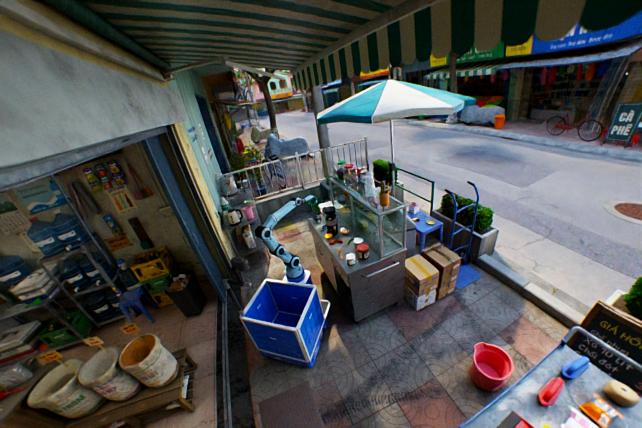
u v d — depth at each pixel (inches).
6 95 16.12
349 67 57.73
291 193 184.40
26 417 52.98
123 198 102.15
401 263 85.60
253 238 153.25
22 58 18.33
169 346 96.04
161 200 109.41
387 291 89.50
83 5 32.70
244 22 46.18
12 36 18.09
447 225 124.95
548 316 78.95
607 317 46.24
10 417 50.69
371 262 79.64
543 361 39.40
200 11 39.90
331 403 69.38
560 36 18.32
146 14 39.57
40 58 20.22
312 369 80.63
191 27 48.14
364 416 64.47
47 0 27.80
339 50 59.39
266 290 89.23
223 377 81.31
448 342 80.42
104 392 59.29
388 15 37.78
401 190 177.09
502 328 79.98
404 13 34.32
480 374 61.71
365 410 65.95
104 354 64.83
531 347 70.94
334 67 65.33
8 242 88.91
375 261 79.74
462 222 118.73
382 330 90.31
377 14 39.42
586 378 35.02
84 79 26.81
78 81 25.47
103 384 58.24
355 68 55.30
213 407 71.77
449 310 92.32
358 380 74.69
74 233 90.72
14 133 15.95
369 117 91.49
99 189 94.75
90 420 60.05
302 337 70.59
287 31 51.61
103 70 32.19
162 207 110.04
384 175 177.80
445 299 97.54
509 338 75.94
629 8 14.60
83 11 32.66
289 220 185.97
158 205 109.75
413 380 71.34
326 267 108.80
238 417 68.36
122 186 100.07
